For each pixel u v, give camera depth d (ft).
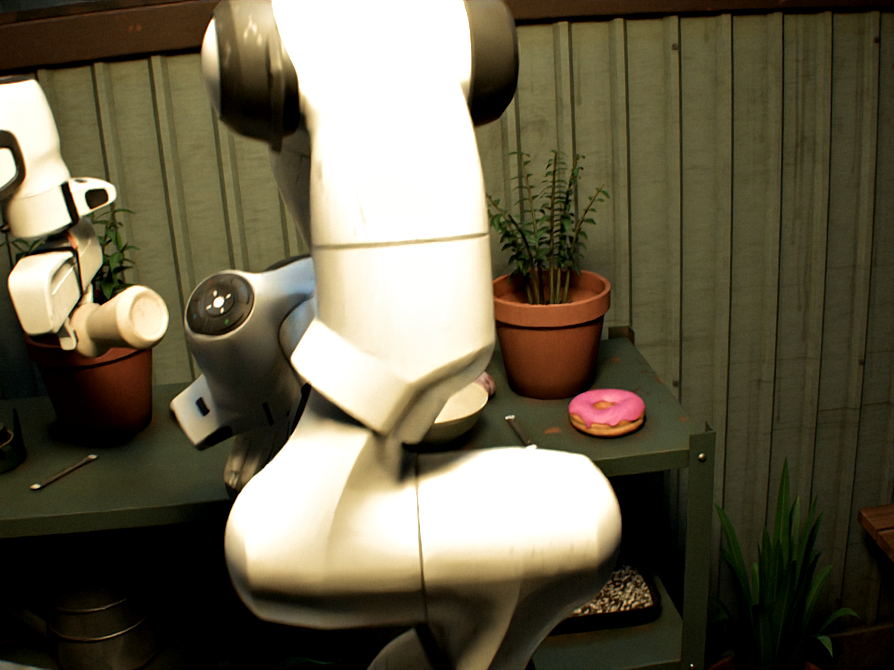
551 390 5.064
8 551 6.091
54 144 3.806
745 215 5.907
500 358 5.637
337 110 2.063
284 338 3.436
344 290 2.080
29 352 4.798
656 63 5.566
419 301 2.050
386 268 2.040
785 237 5.978
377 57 2.216
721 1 5.392
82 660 4.967
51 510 4.340
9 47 5.067
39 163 3.765
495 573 2.120
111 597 4.901
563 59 5.469
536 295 5.028
